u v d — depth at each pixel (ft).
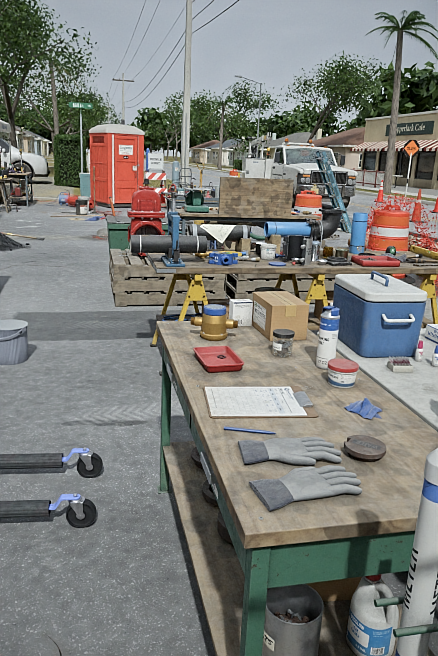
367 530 3.882
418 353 7.643
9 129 56.925
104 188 53.328
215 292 19.939
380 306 7.500
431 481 2.823
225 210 22.819
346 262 13.880
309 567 4.012
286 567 3.969
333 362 6.223
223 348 7.003
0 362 13.713
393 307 7.539
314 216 23.687
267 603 5.175
